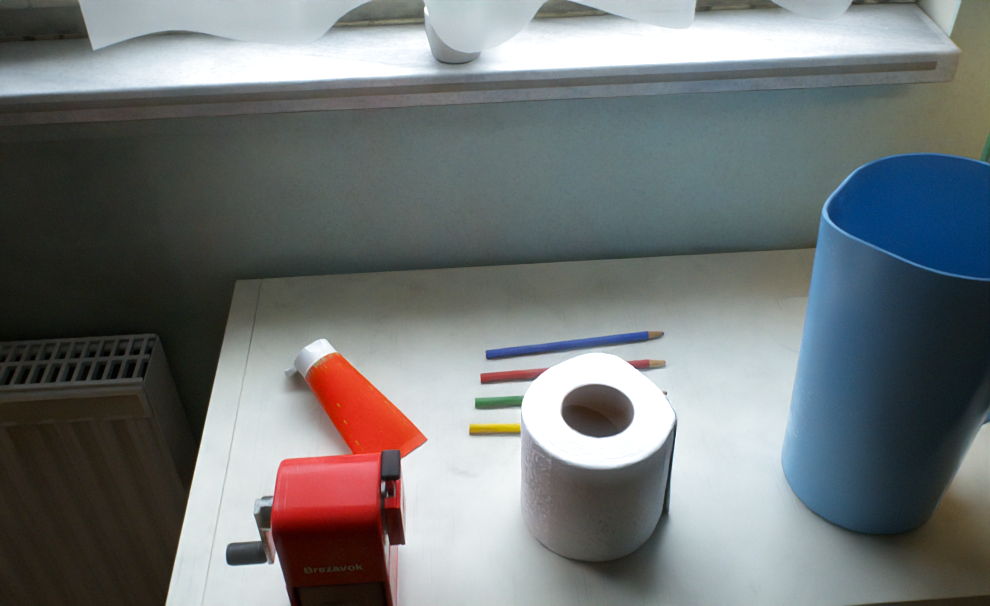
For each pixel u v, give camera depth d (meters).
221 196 0.857
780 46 0.790
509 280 0.893
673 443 0.642
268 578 0.651
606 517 0.624
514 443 0.741
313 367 0.745
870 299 0.552
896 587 0.639
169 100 0.759
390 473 0.555
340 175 0.852
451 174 0.859
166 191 0.850
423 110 0.815
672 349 0.819
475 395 0.781
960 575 0.645
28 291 0.912
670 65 0.771
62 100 0.753
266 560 0.608
